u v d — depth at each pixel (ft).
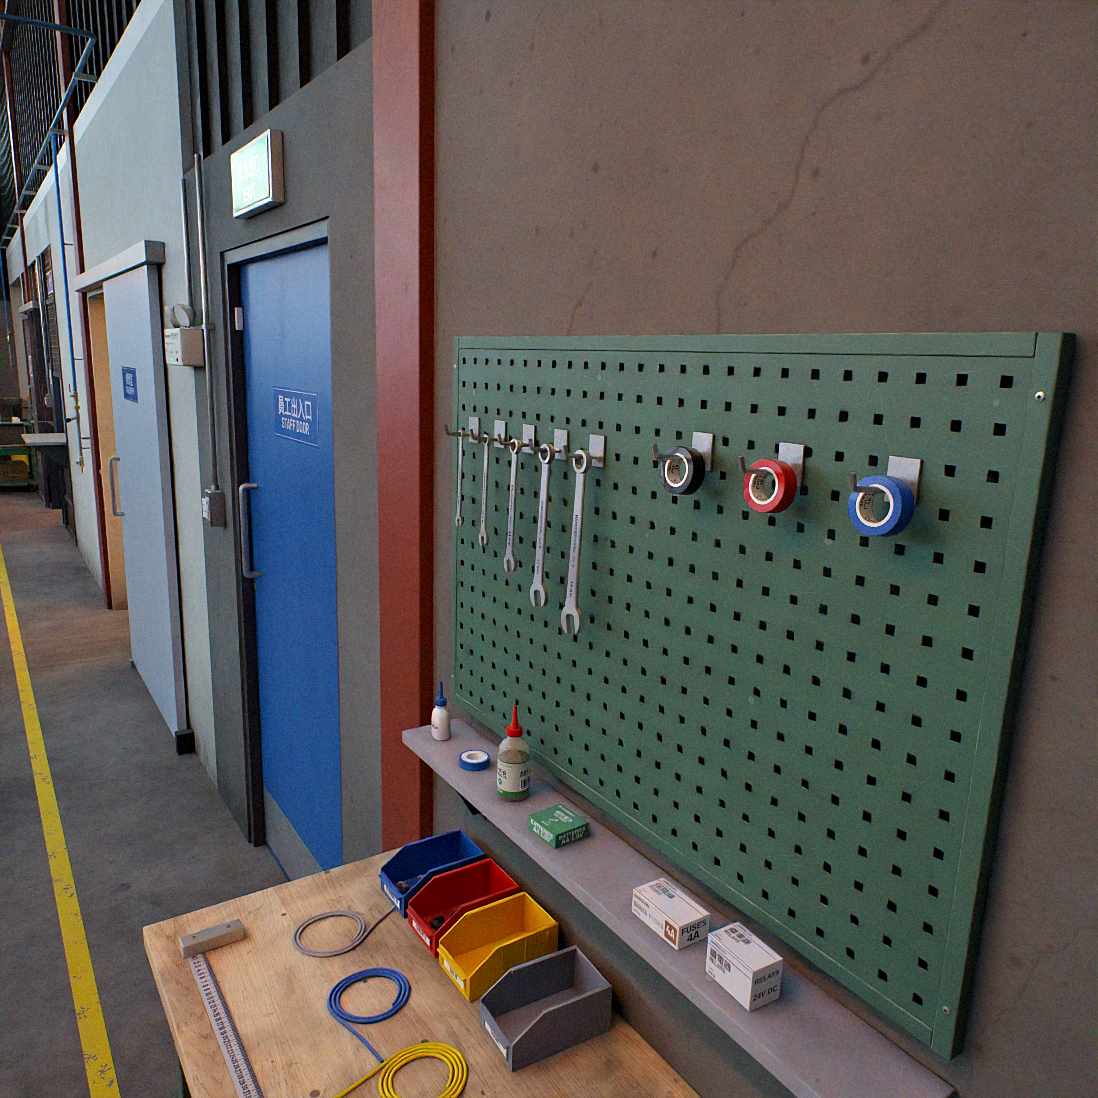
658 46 3.350
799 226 2.879
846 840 2.868
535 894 4.781
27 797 11.413
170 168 10.556
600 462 3.772
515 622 4.535
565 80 3.859
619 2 3.512
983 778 2.439
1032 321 2.286
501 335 4.518
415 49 4.800
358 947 4.600
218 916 4.816
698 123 3.214
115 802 11.358
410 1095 3.690
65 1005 7.842
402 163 5.069
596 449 3.787
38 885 9.567
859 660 2.757
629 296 3.635
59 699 14.595
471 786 4.482
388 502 5.717
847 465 2.724
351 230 6.049
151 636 14.162
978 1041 2.617
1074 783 2.309
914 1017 2.710
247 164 7.528
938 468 2.469
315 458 7.628
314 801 8.636
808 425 2.835
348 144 5.949
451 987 4.330
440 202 4.932
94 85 15.525
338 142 6.092
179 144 10.050
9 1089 6.942
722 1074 3.614
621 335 3.587
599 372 3.736
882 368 2.588
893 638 2.645
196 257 9.886
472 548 4.853
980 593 2.400
